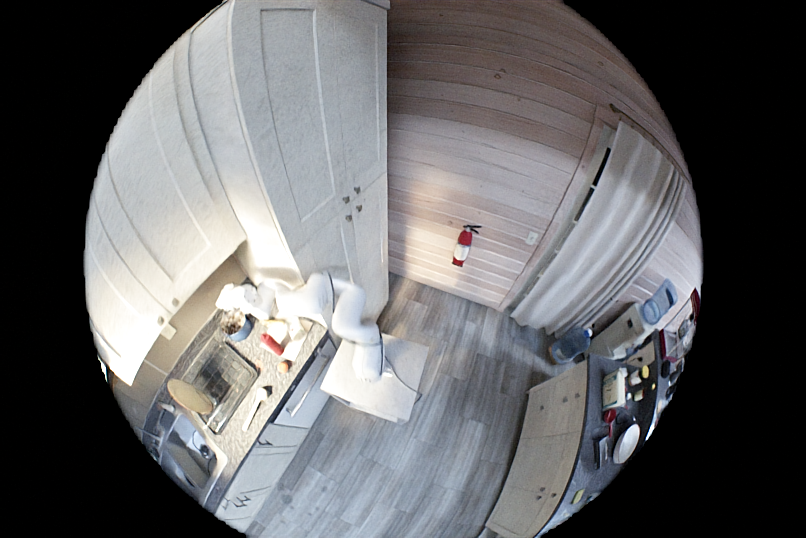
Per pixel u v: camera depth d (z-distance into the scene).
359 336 0.615
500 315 2.160
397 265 2.424
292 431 1.082
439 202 1.664
